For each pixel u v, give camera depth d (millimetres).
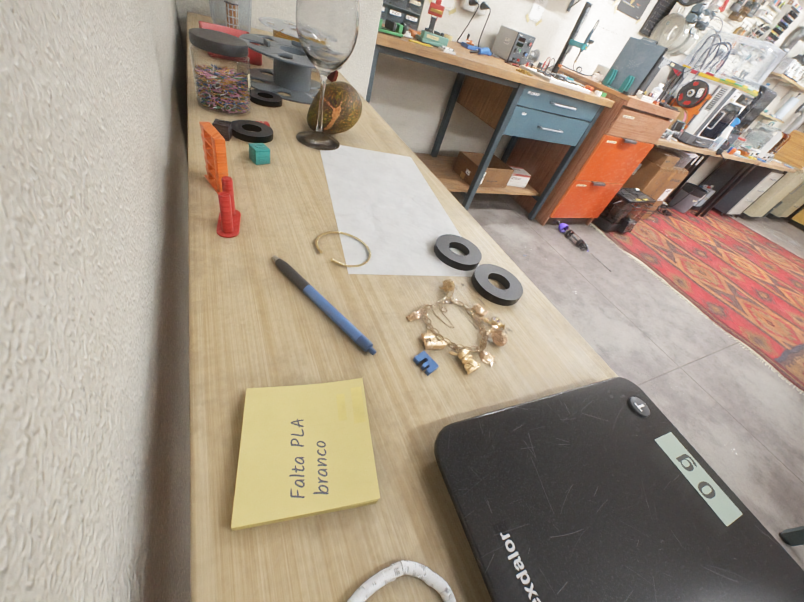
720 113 2930
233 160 424
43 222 117
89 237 156
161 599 202
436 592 170
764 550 217
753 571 205
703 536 212
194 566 154
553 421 245
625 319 1967
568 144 2192
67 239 134
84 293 144
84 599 116
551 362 316
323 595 158
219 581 152
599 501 210
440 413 245
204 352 229
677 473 242
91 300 150
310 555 167
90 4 196
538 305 377
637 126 2188
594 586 176
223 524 167
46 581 97
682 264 2821
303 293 293
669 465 245
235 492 172
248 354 237
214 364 225
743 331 2249
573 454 230
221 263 292
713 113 2691
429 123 2370
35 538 94
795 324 2557
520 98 1795
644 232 3142
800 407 1809
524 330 339
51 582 99
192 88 555
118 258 194
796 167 4199
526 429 234
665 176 2989
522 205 2775
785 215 5208
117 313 182
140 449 195
